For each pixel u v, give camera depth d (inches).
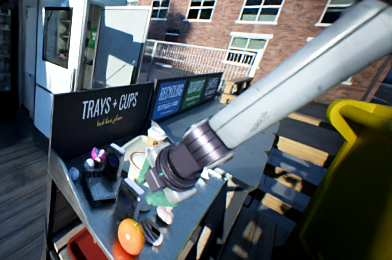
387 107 42.13
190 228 24.93
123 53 106.20
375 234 37.20
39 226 64.23
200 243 41.84
